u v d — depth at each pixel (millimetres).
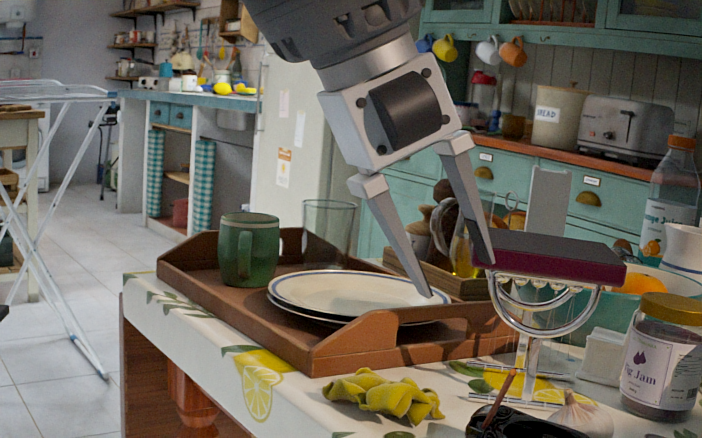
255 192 3948
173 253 1056
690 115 2505
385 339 789
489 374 819
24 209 3416
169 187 5392
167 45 6268
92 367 2905
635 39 2328
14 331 3212
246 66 5133
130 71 6506
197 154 4496
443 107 473
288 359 790
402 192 3161
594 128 2331
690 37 2157
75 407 2567
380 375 787
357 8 413
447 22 3053
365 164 482
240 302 954
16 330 3226
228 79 5175
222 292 989
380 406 657
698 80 2445
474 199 518
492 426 614
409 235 1183
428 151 2986
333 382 758
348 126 470
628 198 2258
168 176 5191
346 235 3565
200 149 4431
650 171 2155
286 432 724
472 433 632
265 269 1007
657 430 724
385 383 694
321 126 3303
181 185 5432
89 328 3314
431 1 3102
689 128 2456
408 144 469
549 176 1136
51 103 6884
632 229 2270
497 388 784
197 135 4497
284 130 3566
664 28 2227
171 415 1202
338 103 463
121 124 5618
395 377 785
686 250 1061
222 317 903
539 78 3045
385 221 506
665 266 1090
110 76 7071
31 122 3269
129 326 1113
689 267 1064
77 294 3774
